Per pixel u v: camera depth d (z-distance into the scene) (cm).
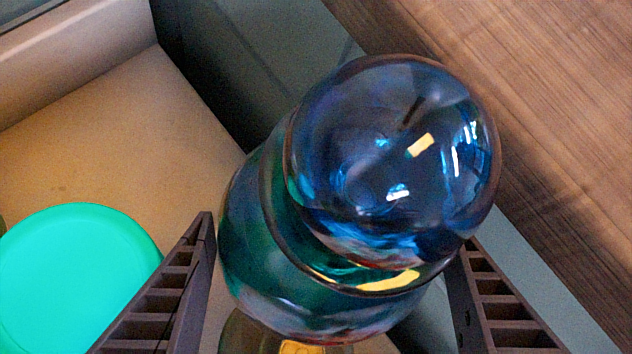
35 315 20.7
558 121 15.6
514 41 16.2
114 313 21.1
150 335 15.2
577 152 15.3
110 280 21.5
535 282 28.2
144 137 48.3
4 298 20.7
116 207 46.1
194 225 17.8
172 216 46.6
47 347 20.4
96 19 42.5
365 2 17.5
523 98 15.6
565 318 27.9
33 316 20.7
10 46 39.6
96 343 14.1
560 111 15.7
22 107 45.5
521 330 14.7
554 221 16.3
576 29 16.6
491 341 14.2
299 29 33.1
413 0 16.2
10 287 20.9
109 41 45.9
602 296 16.5
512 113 15.5
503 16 16.4
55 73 44.7
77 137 47.4
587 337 27.3
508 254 28.8
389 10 16.8
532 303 29.7
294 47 35.3
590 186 15.1
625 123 15.9
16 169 45.8
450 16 16.1
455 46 15.9
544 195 16.0
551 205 16.0
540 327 14.7
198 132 49.2
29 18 40.8
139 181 47.1
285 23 34.2
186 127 49.1
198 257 16.6
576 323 27.4
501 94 15.6
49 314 20.8
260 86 45.0
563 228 16.1
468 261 16.6
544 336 14.6
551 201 15.9
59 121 47.6
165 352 14.1
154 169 47.6
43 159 46.4
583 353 28.5
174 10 52.3
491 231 28.8
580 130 15.6
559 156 15.3
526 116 15.5
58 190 45.8
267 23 36.5
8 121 45.8
